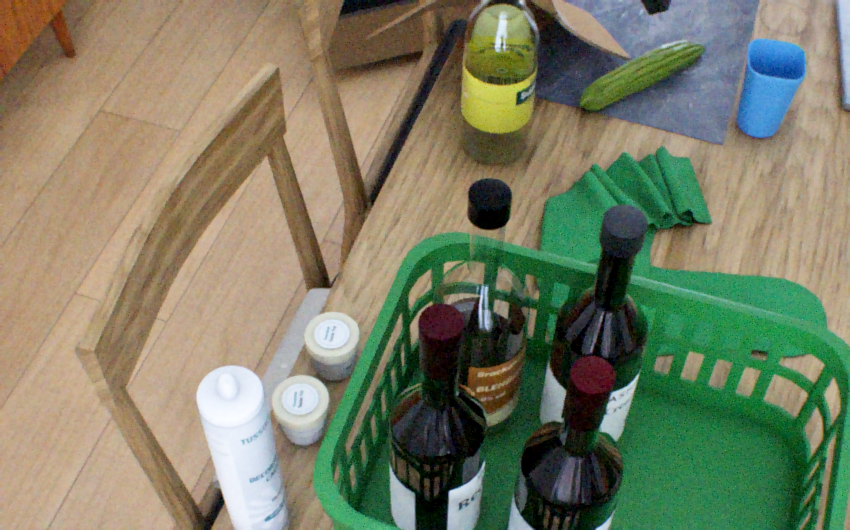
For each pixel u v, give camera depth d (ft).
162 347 6.692
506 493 3.398
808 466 3.311
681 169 4.165
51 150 7.611
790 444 3.479
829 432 3.156
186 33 8.292
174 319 6.809
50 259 7.069
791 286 3.864
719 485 3.413
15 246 7.129
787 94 4.056
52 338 6.724
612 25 4.638
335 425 2.982
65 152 7.599
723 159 4.213
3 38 6.940
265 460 2.956
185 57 8.141
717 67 4.499
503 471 3.440
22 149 7.617
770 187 4.135
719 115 4.342
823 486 3.432
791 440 3.468
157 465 4.112
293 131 7.710
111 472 6.214
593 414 2.584
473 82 3.890
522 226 4.018
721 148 4.246
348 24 7.552
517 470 3.442
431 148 4.232
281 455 3.489
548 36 4.593
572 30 4.173
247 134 4.256
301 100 7.883
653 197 3.982
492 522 3.343
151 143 7.645
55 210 7.302
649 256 3.937
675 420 3.544
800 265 3.927
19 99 7.899
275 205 7.328
